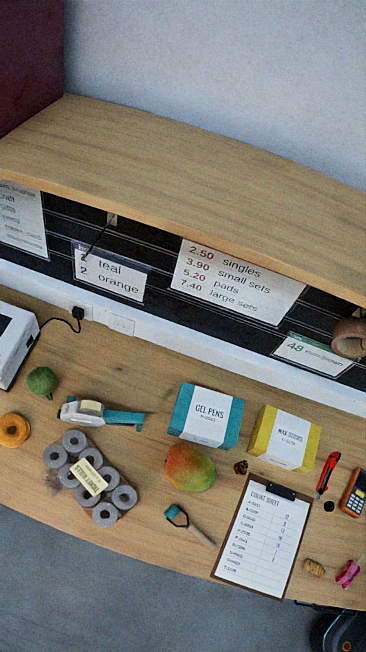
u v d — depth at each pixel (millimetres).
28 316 1011
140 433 1024
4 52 383
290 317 885
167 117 611
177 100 578
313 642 1351
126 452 985
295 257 437
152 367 1152
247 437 1079
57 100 564
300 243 455
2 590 1321
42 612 1308
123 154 493
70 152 475
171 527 890
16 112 472
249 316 931
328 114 519
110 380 1098
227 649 1350
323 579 864
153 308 1031
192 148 538
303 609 1504
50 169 445
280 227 465
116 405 1057
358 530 962
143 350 1179
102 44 522
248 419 1114
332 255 456
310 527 949
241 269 806
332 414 1179
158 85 563
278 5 409
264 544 898
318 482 1033
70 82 594
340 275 437
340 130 533
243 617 1450
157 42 501
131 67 547
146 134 538
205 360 1121
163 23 473
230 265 807
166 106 593
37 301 1200
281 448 1001
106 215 795
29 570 1402
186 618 1412
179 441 1034
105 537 843
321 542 927
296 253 442
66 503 871
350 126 522
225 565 850
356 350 798
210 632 1388
